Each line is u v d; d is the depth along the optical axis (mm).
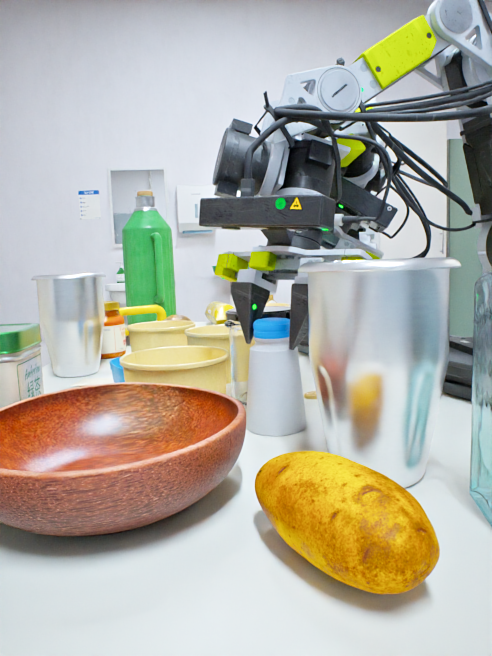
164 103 3568
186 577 244
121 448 399
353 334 307
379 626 204
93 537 284
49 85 3479
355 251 414
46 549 273
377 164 578
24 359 401
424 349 303
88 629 209
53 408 403
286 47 3601
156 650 196
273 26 3574
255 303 472
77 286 710
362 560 206
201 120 3607
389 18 3644
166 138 3599
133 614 218
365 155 548
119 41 3488
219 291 3768
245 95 3614
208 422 394
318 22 3600
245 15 3547
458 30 455
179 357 553
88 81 3501
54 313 707
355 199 537
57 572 251
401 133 3256
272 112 421
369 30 3641
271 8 3558
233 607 220
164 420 419
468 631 199
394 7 3638
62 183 3567
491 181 518
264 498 265
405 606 216
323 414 347
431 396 316
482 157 520
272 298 3745
